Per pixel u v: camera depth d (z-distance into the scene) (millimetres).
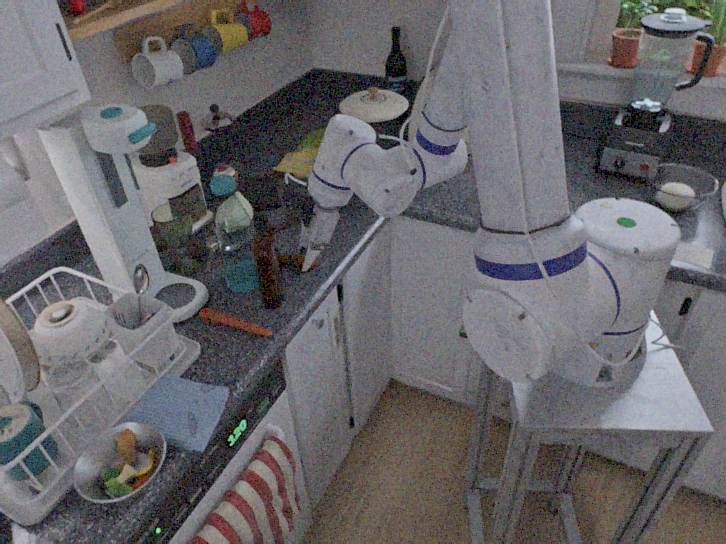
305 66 2065
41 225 949
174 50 1451
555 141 689
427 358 1866
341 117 1112
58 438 955
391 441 1968
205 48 1440
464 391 1872
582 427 904
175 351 1075
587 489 1791
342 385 1572
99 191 1035
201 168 1670
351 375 1638
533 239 720
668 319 1366
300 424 1377
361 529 1727
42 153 1225
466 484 1664
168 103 1514
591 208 898
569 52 1640
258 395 1107
